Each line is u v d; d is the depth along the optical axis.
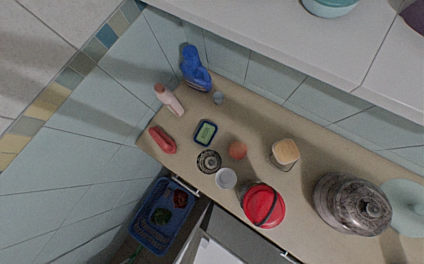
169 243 1.222
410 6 0.196
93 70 0.412
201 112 0.735
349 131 0.608
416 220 0.556
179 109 0.676
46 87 0.347
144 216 1.369
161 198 1.474
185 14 0.250
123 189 0.893
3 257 0.474
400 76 0.189
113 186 0.788
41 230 0.544
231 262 0.542
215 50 0.630
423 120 0.185
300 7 0.225
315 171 0.632
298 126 0.681
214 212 1.206
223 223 1.183
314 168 0.635
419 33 0.199
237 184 0.645
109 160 0.657
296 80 0.528
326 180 0.560
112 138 0.604
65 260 0.769
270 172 0.646
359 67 0.196
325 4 0.199
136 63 0.516
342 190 0.486
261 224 0.367
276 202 0.406
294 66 0.220
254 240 1.139
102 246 1.063
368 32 0.206
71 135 0.455
